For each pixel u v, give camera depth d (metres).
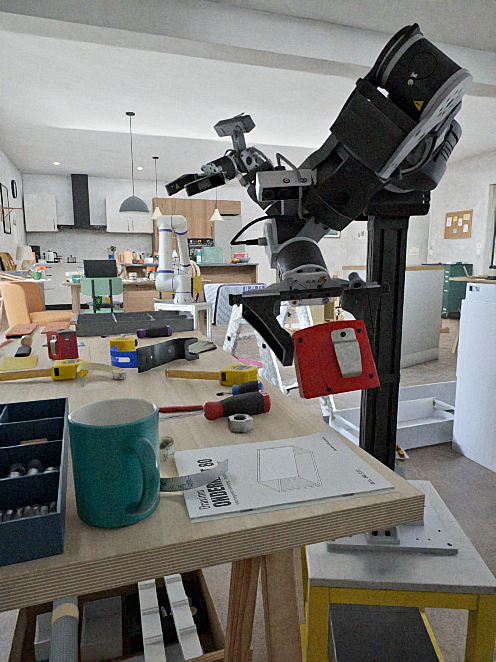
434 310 4.414
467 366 2.278
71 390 0.807
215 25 2.872
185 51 2.998
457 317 7.667
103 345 1.219
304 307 2.835
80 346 1.206
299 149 6.754
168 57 3.638
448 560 0.818
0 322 5.128
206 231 9.327
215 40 2.887
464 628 1.251
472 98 4.591
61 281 8.609
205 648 1.184
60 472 0.422
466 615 1.296
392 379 0.859
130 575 0.367
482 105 4.804
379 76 0.470
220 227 9.331
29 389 0.813
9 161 7.374
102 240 9.258
